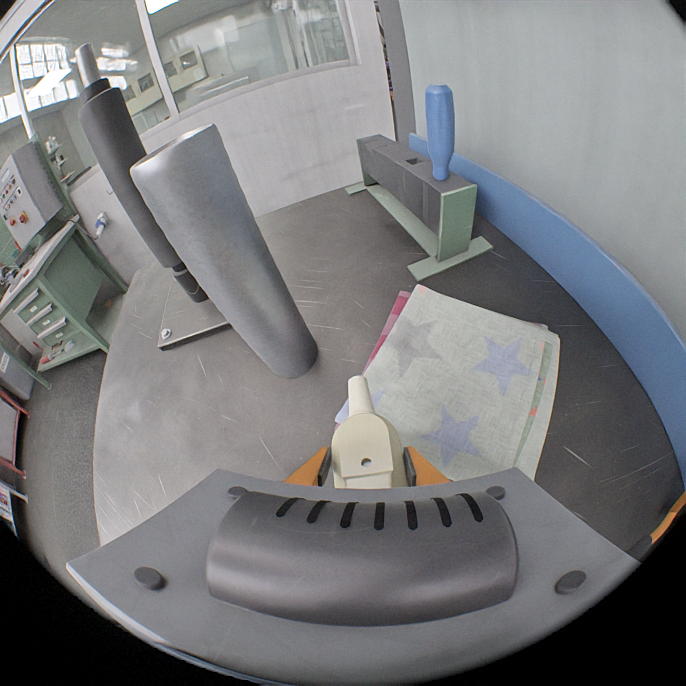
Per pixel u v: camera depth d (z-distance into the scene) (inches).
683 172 2.14
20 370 38.36
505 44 6.88
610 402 4.65
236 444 6.92
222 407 7.99
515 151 9.85
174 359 9.85
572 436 4.63
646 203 4.15
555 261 8.63
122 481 5.40
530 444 4.95
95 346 44.52
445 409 6.46
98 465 5.69
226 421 7.57
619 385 4.84
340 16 39.04
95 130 5.33
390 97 54.39
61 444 28.70
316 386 8.18
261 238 5.72
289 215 16.60
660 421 2.74
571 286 7.99
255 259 5.46
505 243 11.12
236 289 5.38
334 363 8.71
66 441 29.86
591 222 7.03
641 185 4.15
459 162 12.91
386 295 10.44
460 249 10.83
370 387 7.37
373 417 4.95
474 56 8.95
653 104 2.30
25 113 19.49
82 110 4.63
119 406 8.12
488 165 12.17
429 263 11.01
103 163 6.22
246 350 9.71
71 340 45.59
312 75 45.46
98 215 45.21
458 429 5.92
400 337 8.25
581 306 7.59
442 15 8.83
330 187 64.29
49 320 32.04
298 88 46.54
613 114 4.15
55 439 29.25
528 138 8.72
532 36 5.40
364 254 12.47
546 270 9.32
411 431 6.21
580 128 5.88
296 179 60.11
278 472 6.15
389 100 53.61
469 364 7.27
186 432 7.29
